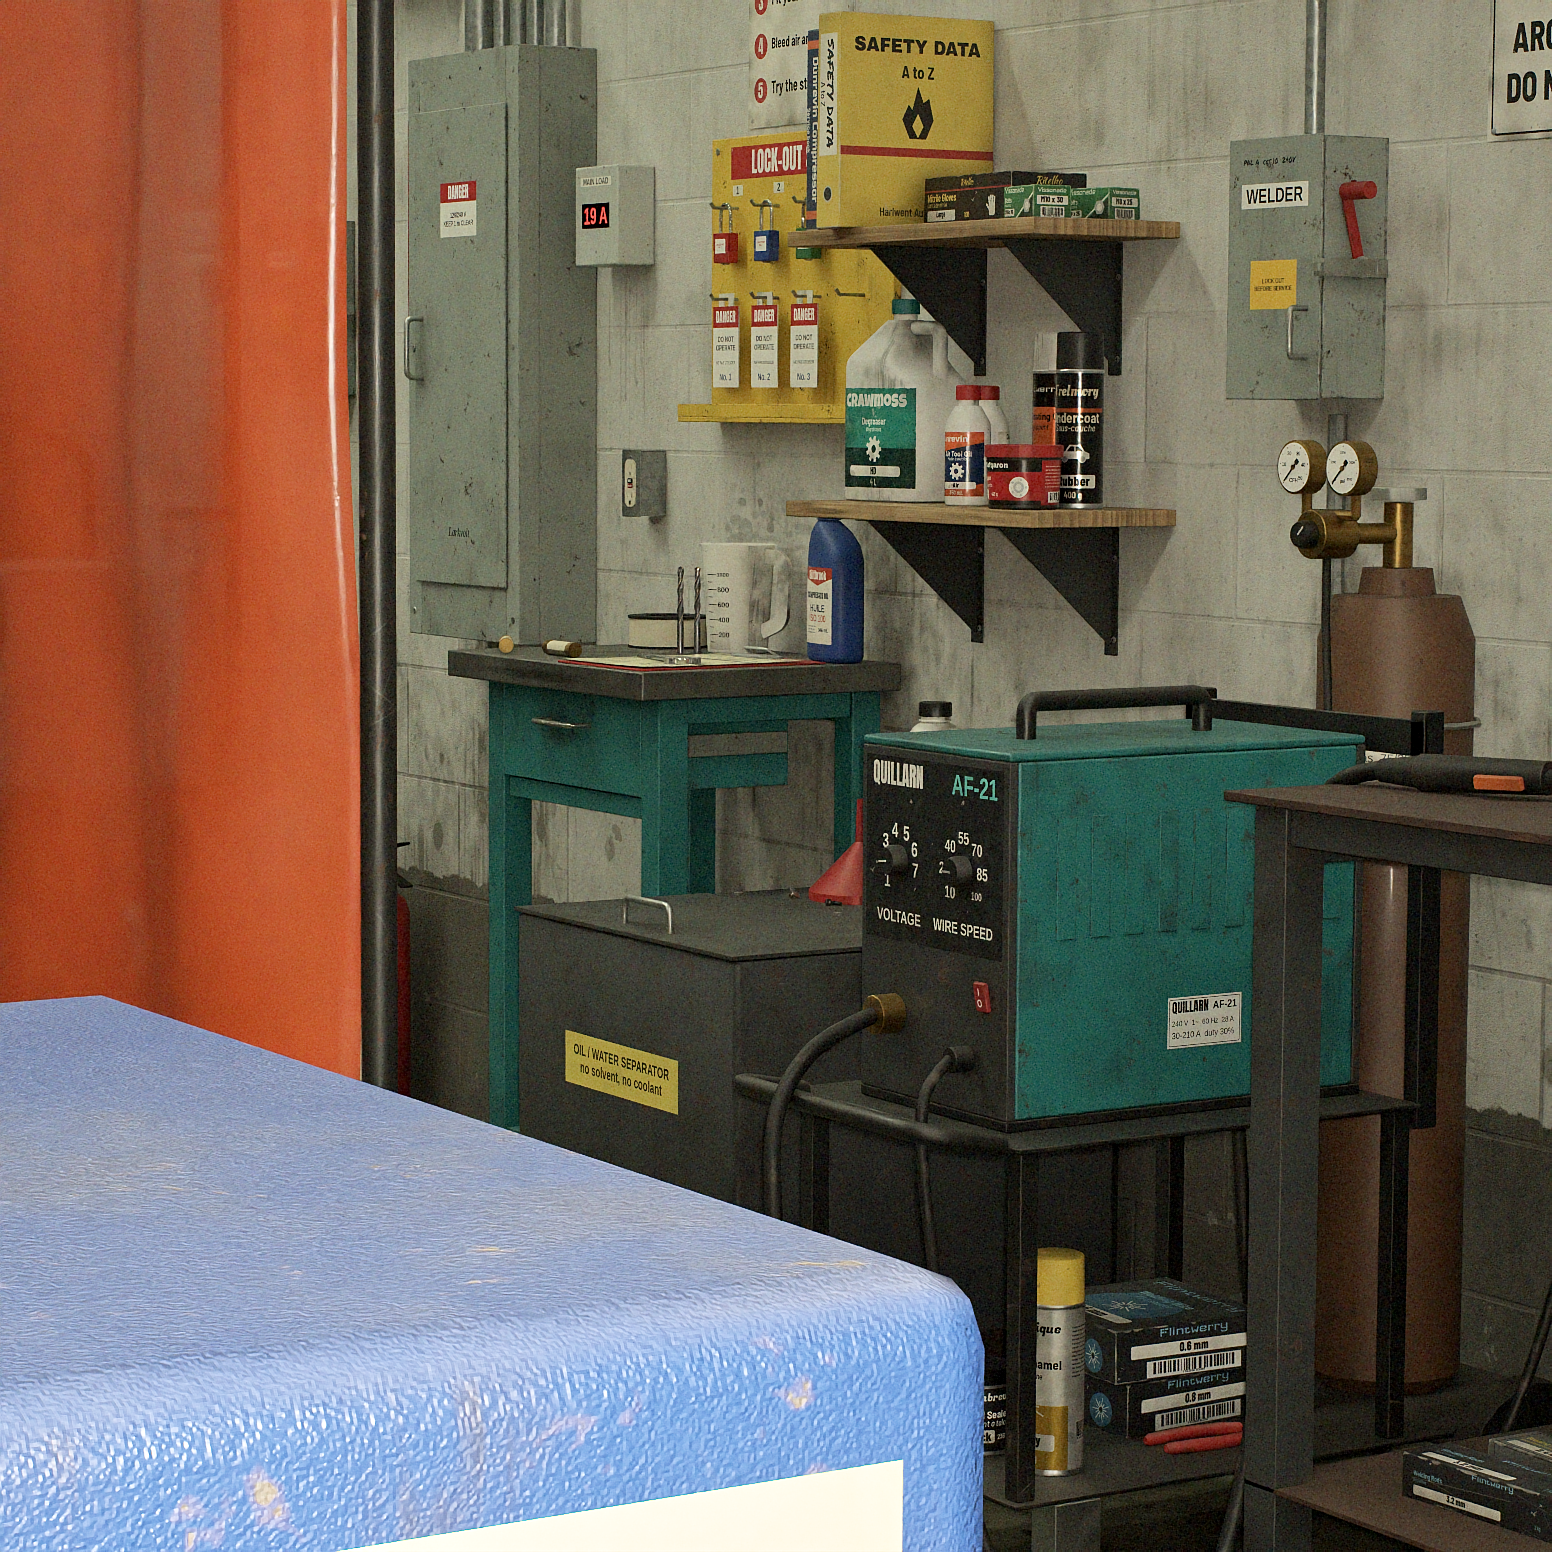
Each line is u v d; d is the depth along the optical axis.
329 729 2.777
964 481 5.430
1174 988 4.296
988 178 5.398
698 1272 0.563
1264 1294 3.990
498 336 6.604
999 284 5.653
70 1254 0.572
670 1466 0.539
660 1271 0.563
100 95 3.136
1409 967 4.396
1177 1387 4.451
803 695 5.846
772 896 5.659
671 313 6.428
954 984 4.262
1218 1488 4.755
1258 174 4.987
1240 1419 4.500
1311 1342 3.999
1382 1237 4.406
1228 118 5.200
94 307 3.149
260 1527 0.507
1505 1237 4.846
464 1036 7.158
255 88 2.748
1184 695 4.433
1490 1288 4.873
